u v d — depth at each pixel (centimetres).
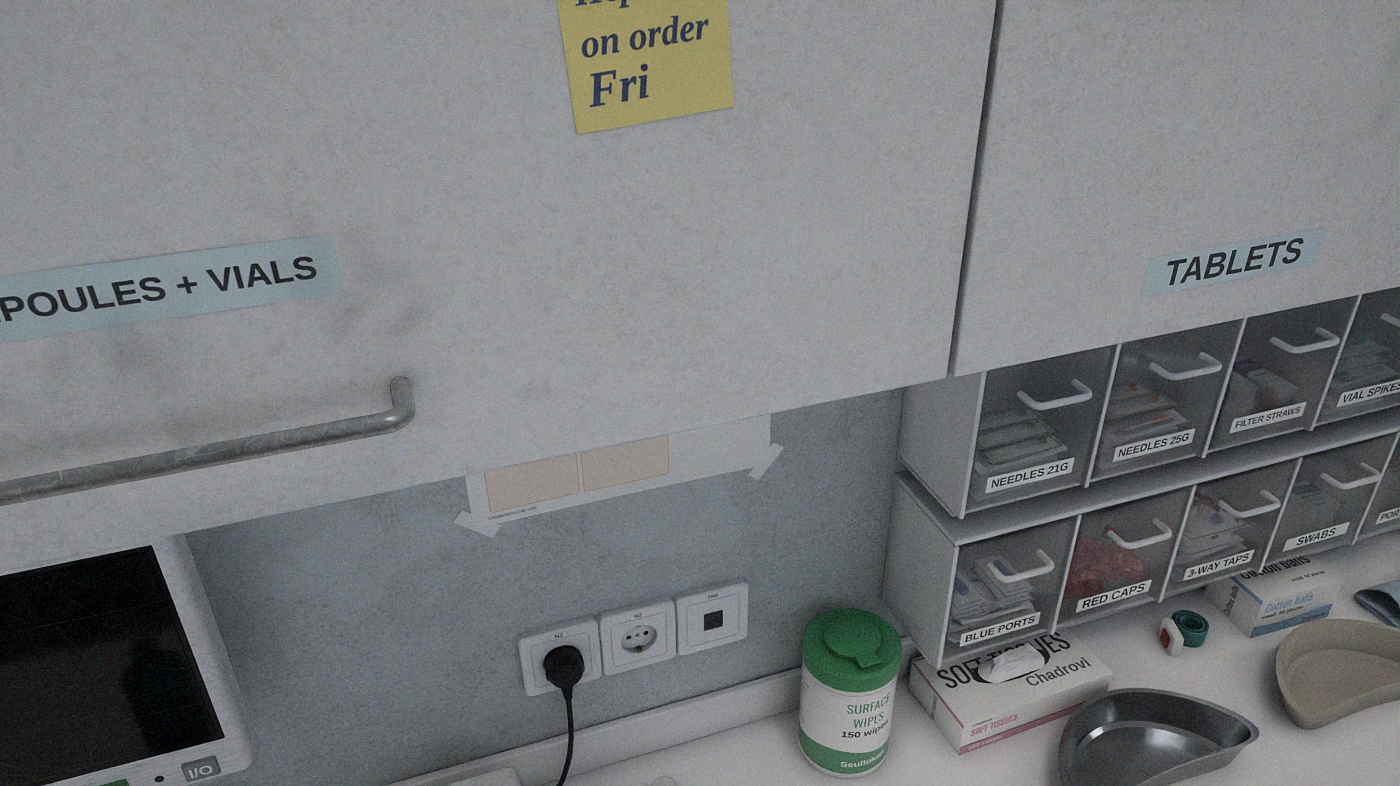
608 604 103.4
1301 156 60.1
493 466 51.1
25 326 40.2
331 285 43.6
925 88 49.0
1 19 35.1
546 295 47.4
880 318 55.0
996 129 51.6
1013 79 50.5
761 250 50.3
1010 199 54.1
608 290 48.4
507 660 102.4
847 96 47.8
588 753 111.3
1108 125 54.0
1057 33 50.1
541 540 96.3
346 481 48.6
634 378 51.4
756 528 105.4
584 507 96.2
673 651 108.4
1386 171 63.3
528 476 92.1
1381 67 58.8
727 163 47.3
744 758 114.3
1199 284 62.4
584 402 51.1
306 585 89.7
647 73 43.8
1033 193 54.5
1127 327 62.1
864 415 102.8
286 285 43.0
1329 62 57.2
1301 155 60.0
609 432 52.5
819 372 55.4
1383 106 60.4
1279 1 53.9
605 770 113.0
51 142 37.4
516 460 51.4
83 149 37.9
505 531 94.4
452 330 46.6
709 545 104.2
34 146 37.3
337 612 92.3
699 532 102.9
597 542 98.9
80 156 38.0
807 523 107.6
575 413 51.2
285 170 40.7
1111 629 131.4
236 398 44.7
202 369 43.5
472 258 45.3
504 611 99.1
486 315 46.9
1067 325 60.2
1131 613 134.0
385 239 43.5
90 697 76.0
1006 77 50.3
